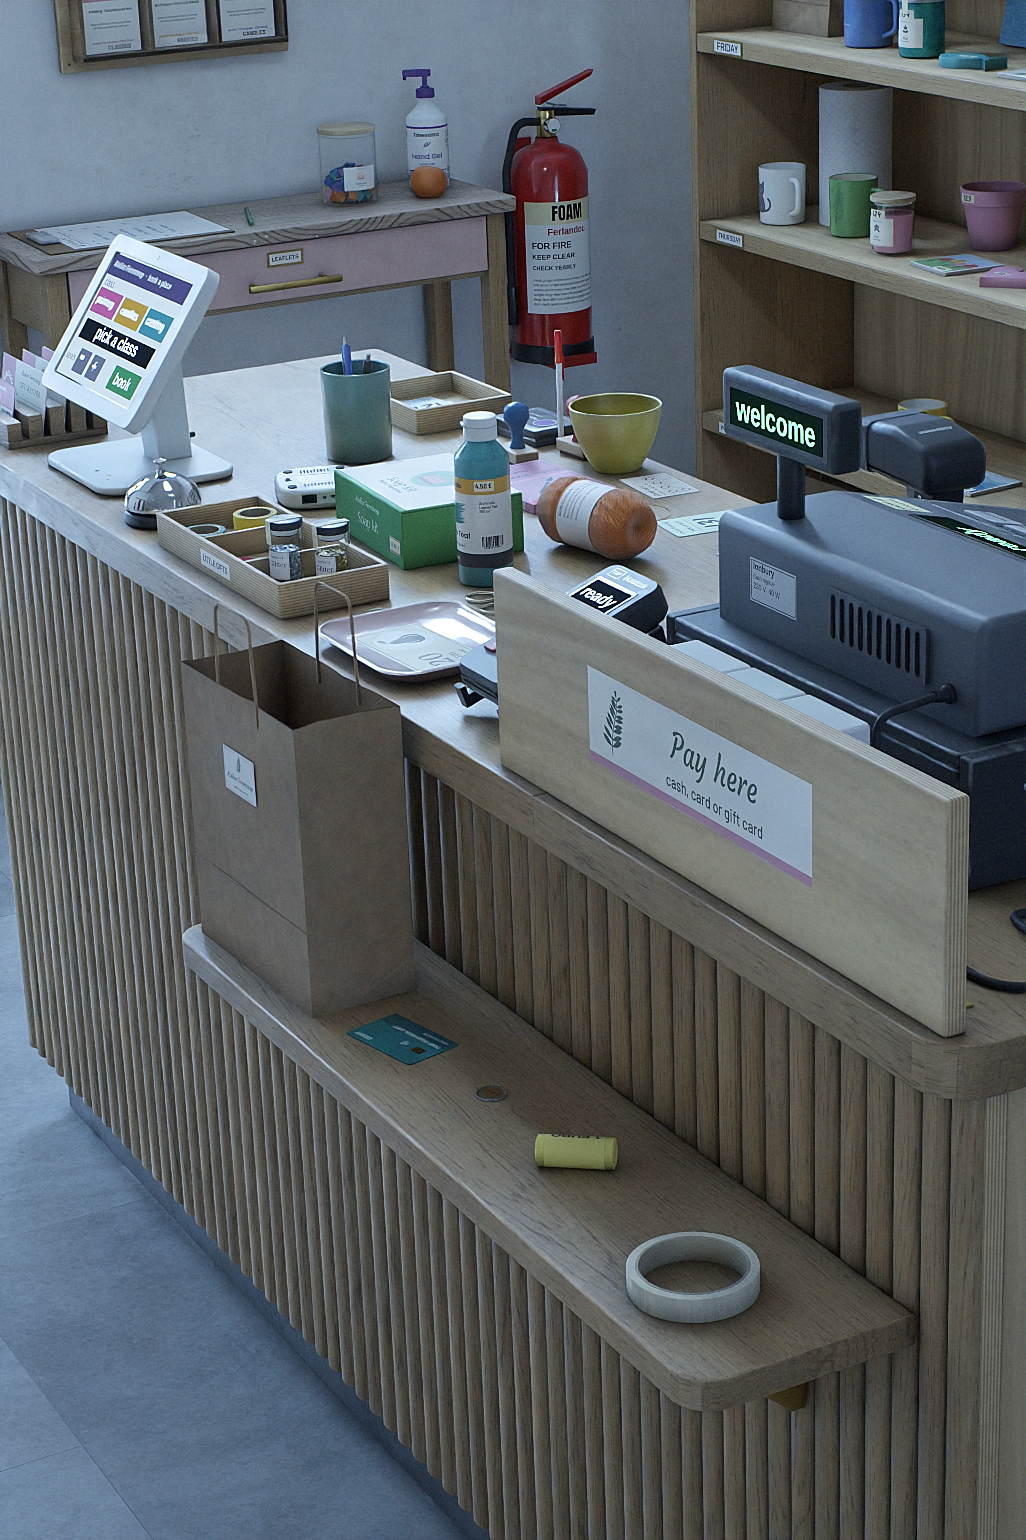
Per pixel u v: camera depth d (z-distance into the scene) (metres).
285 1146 3.118
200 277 3.166
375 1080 2.435
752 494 5.450
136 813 3.321
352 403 3.287
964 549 2.268
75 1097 3.879
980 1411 2.043
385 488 2.991
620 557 2.919
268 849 2.556
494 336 5.253
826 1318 2.069
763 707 2.041
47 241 4.901
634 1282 2.087
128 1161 3.733
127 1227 3.605
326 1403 3.230
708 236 5.207
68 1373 3.305
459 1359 2.817
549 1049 2.476
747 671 2.146
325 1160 3.027
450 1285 2.795
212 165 5.189
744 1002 2.195
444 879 2.621
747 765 2.073
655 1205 2.225
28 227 5.064
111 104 5.070
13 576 3.547
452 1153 2.313
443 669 2.605
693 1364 2.021
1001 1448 2.064
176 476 3.112
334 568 2.831
